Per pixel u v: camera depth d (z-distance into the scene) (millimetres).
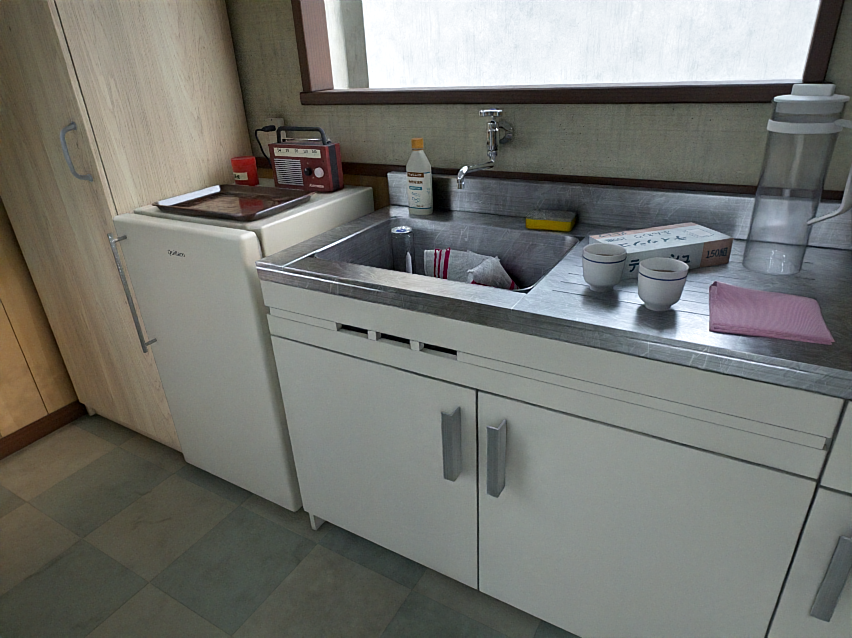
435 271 1380
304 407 1309
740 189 1151
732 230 1161
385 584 1376
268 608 1332
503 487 1072
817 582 827
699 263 1020
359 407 1206
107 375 1855
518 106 1324
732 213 1148
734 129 1122
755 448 793
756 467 804
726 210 1152
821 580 822
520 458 1028
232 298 1299
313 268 1128
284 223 1304
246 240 1214
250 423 1479
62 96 1356
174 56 1522
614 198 1257
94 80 1357
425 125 1469
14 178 1641
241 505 1647
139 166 1495
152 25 1454
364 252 1374
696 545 909
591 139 1270
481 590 1245
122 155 1450
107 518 1626
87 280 1663
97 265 1597
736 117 1112
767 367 739
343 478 1344
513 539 1125
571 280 1003
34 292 1897
